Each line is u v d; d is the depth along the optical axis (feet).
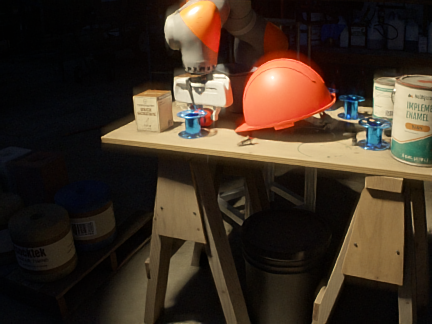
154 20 16.759
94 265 5.817
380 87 4.273
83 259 5.932
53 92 19.064
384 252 3.505
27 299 5.467
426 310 4.960
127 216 7.078
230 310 4.627
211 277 6.115
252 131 4.251
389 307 5.215
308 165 3.512
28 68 27.430
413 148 3.230
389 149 3.631
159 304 5.219
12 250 5.764
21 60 32.254
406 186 3.398
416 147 3.212
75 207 5.817
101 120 14.103
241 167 5.844
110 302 5.654
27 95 18.935
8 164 7.232
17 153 7.537
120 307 5.555
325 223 4.909
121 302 5.652
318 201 8.106
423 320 4.901
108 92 18.161
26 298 5.469
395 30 13.197
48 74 24.157
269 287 4.694
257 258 4.651
